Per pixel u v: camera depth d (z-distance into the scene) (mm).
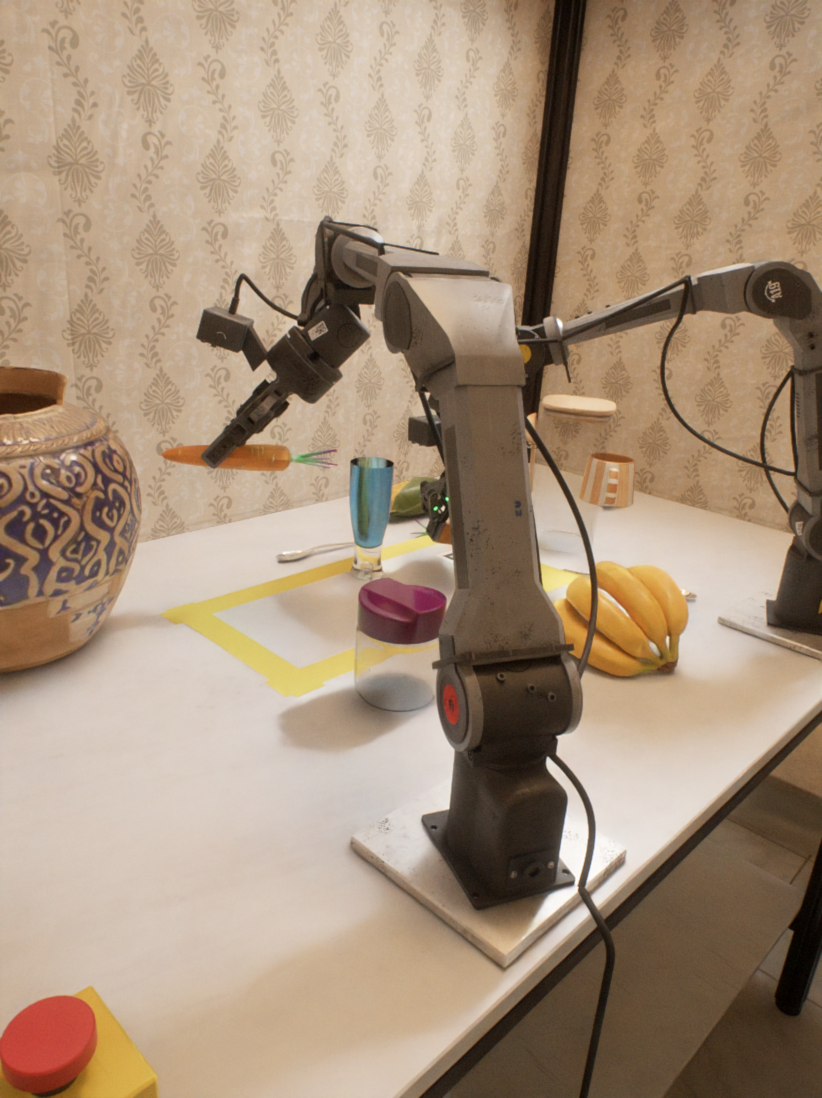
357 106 1189
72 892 542
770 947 1343
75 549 738
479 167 1400
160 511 1152
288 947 511
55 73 897
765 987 1549
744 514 1409
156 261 1041
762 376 1338
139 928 517
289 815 627
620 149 1427
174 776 663
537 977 515
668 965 1296
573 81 1448
